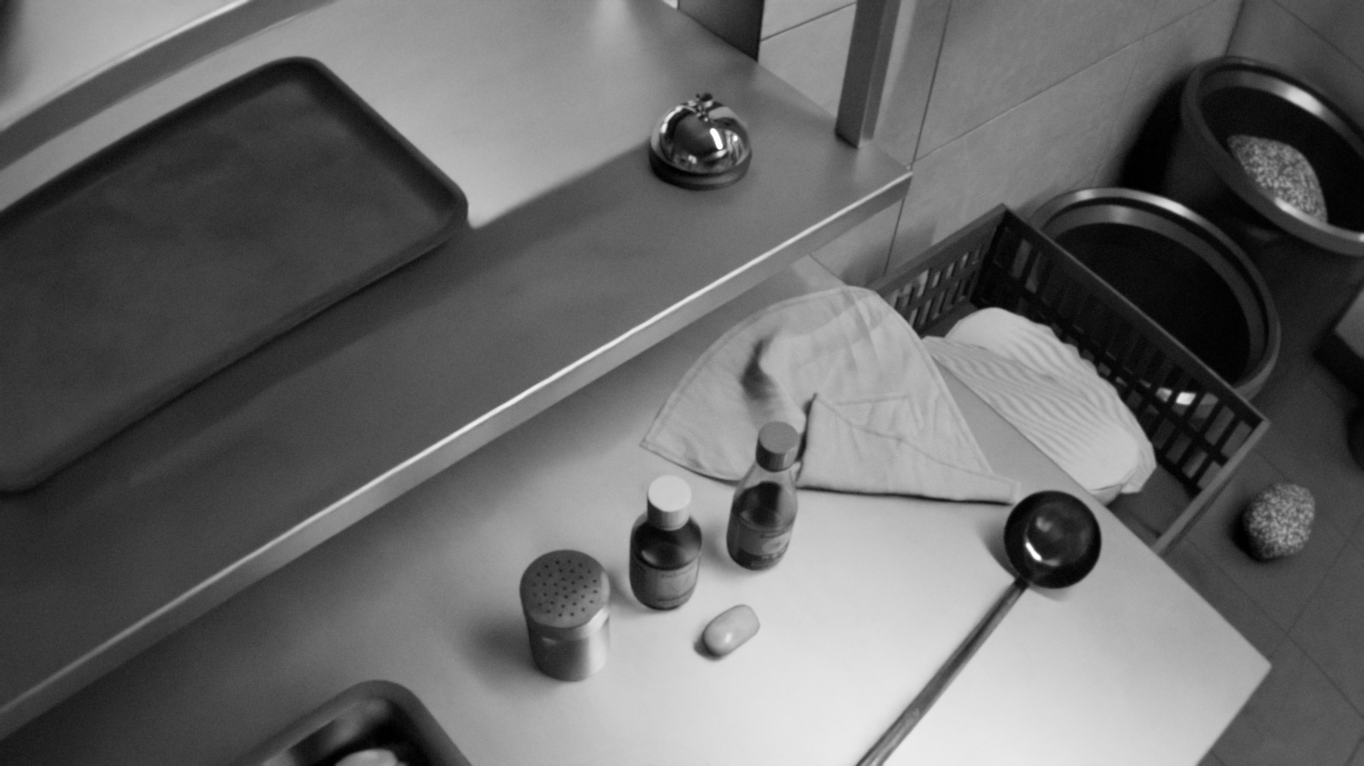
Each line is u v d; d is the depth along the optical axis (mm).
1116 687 809
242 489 687
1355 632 1691
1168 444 1337
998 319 1371
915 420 965
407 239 829
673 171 878
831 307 1050
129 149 885
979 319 1374
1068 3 1343
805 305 1050
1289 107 1807
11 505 664
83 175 863
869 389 989
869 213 903
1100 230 1681
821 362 1006
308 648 807
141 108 941
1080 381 1326
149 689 771
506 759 762
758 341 1016
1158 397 1315
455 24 1025
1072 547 871
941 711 797
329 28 1020
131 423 694
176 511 673
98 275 797
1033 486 930
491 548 873
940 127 1334
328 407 732
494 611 838
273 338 768
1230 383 1585
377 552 864
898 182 903
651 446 940
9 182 876
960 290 1479
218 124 917
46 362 740
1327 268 1553
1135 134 1860
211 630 809
